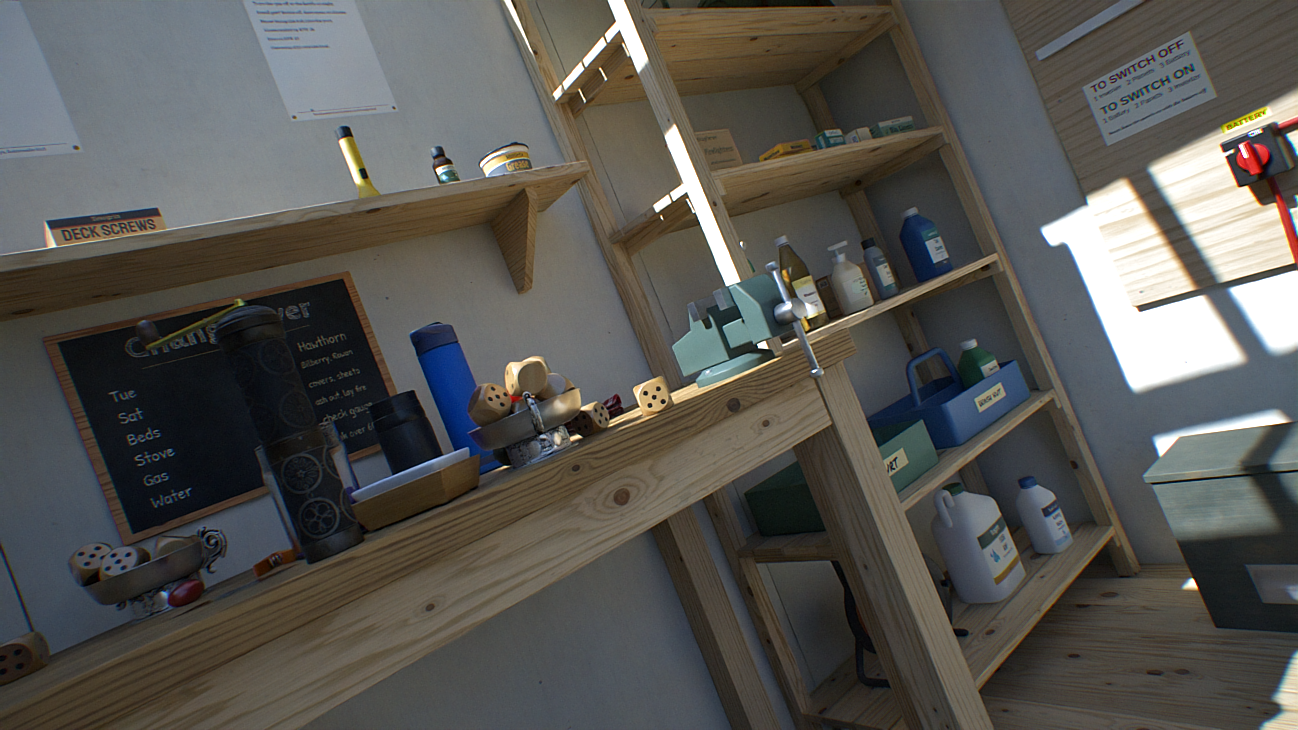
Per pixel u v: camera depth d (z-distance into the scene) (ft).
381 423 3.759
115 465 3.613
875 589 3.798
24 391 3.525
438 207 4.369
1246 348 5.469
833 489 3.819
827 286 6.343
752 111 6.921
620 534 2.894
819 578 5.946
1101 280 6.044
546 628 4.614
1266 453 4.845
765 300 3.352
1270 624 4.971
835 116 7.428
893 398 7.011
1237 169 5.027
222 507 3.810
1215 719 4.419
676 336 5.756
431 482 2.614
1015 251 6.488
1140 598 5.933
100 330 3.717
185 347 3.896
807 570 5.898
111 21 4.127
